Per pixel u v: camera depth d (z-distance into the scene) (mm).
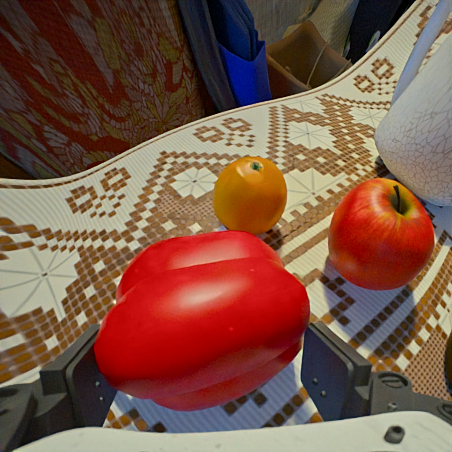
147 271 87
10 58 343
